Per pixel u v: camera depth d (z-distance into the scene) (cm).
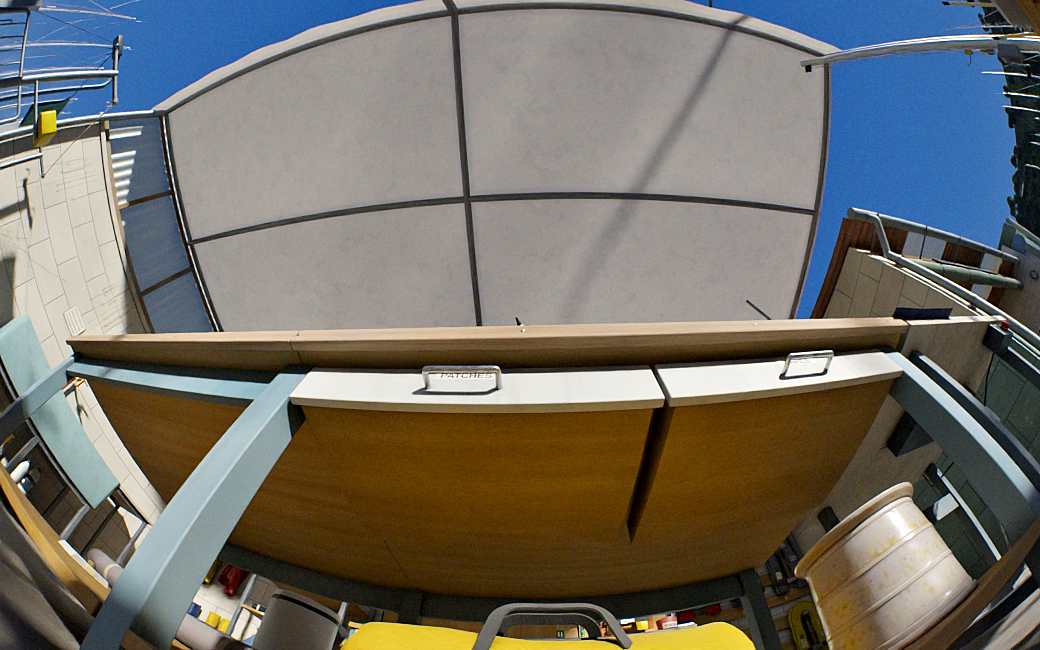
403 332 59.9
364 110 214.3
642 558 90.7
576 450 54.8
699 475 57.6
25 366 70.9
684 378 52.8
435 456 56.9
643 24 178.7
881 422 65.4
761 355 58.0
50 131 44.2
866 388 48.4
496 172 238.6
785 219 238.2
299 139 222.2
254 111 208.1
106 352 68.0
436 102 213.9
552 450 55.0
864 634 19.8
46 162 87.8
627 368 56.6
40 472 77.2
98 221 152.5
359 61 196.5
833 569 31.3
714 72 188.6
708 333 54.9
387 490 62.3
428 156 233.3
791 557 217.1
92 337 66.9
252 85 198.0
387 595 105.5
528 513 63.1
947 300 109.0
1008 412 58.4
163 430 80.4
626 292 276.3
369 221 257.7
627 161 228.8
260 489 86.0
